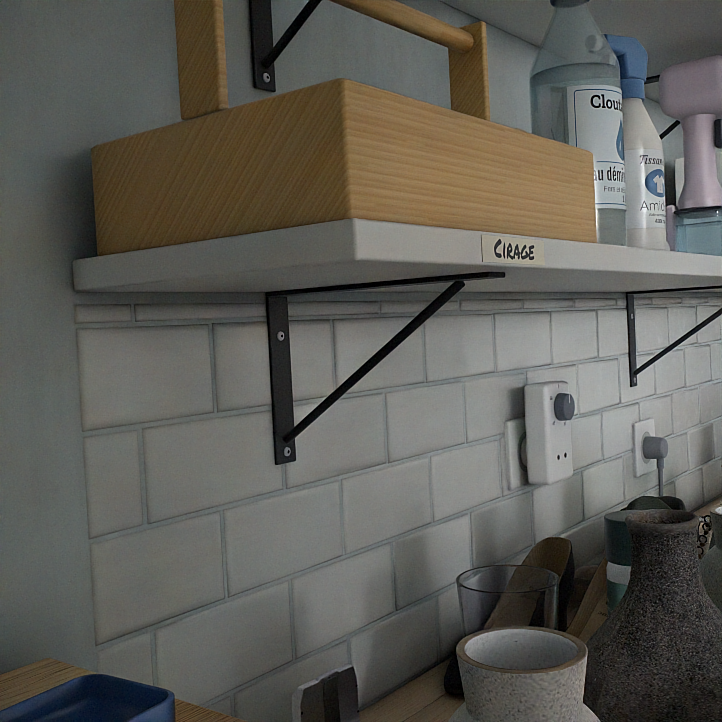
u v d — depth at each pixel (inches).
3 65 22.84
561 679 18.53
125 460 25.49
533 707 18.49
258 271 20.07
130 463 25.62
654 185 34.03
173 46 27.25
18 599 22.87
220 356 28.41
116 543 25.17
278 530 30.34
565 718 18.76
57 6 24.11
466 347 40.14
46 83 23.80
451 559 38.79
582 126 30.25
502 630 21.01
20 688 20.72
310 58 32.24
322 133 18.87
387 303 35.49
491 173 23.22
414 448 36.76
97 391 24.77
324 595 32.13
